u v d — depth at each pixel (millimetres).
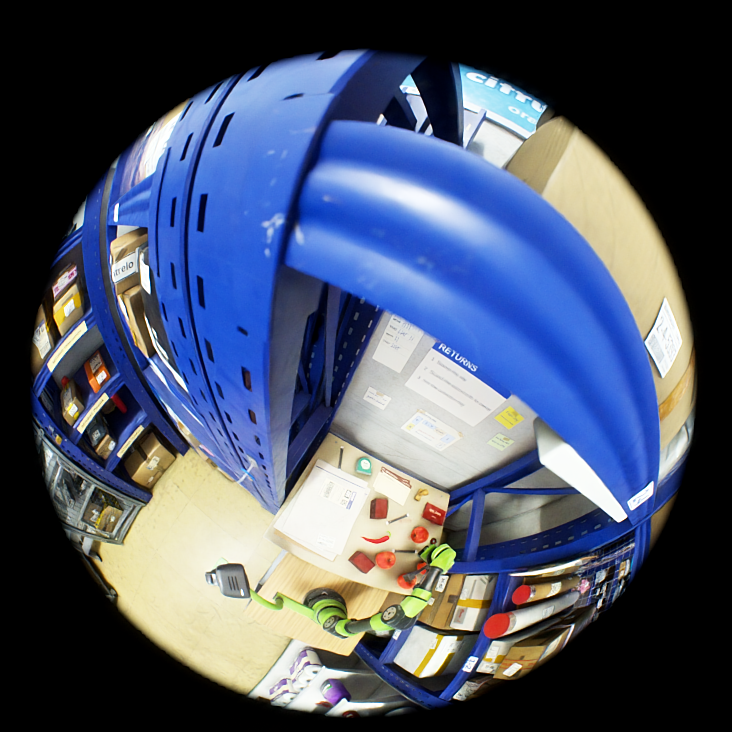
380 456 1018
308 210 53
